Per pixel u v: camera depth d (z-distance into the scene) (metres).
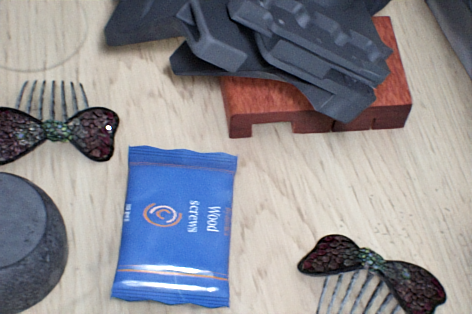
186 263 0.636
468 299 0.662
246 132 0.700
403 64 0.749
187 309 0.641
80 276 0.646
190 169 0.670
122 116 0.706
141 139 0.698
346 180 0.697
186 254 0.639
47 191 0.673
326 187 0.693
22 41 0.729
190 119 0.710
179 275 0.635
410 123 0.724
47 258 0.619
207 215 0.654
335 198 0.689
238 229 0.672
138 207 0.653
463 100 0.738
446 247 0.679
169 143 0.699
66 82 0.715
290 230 0.675
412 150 0.713
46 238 0.618
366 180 0.698
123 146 0.695
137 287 0.635
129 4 0.549
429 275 0.662
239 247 0.665
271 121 0.694
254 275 0.657
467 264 0.674
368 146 0.712
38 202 0.627
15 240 0.614
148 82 0.722
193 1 0.468
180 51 0.584
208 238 0.646
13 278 0.609
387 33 0.728
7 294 0.613
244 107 0.687
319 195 0.689
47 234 0.619
